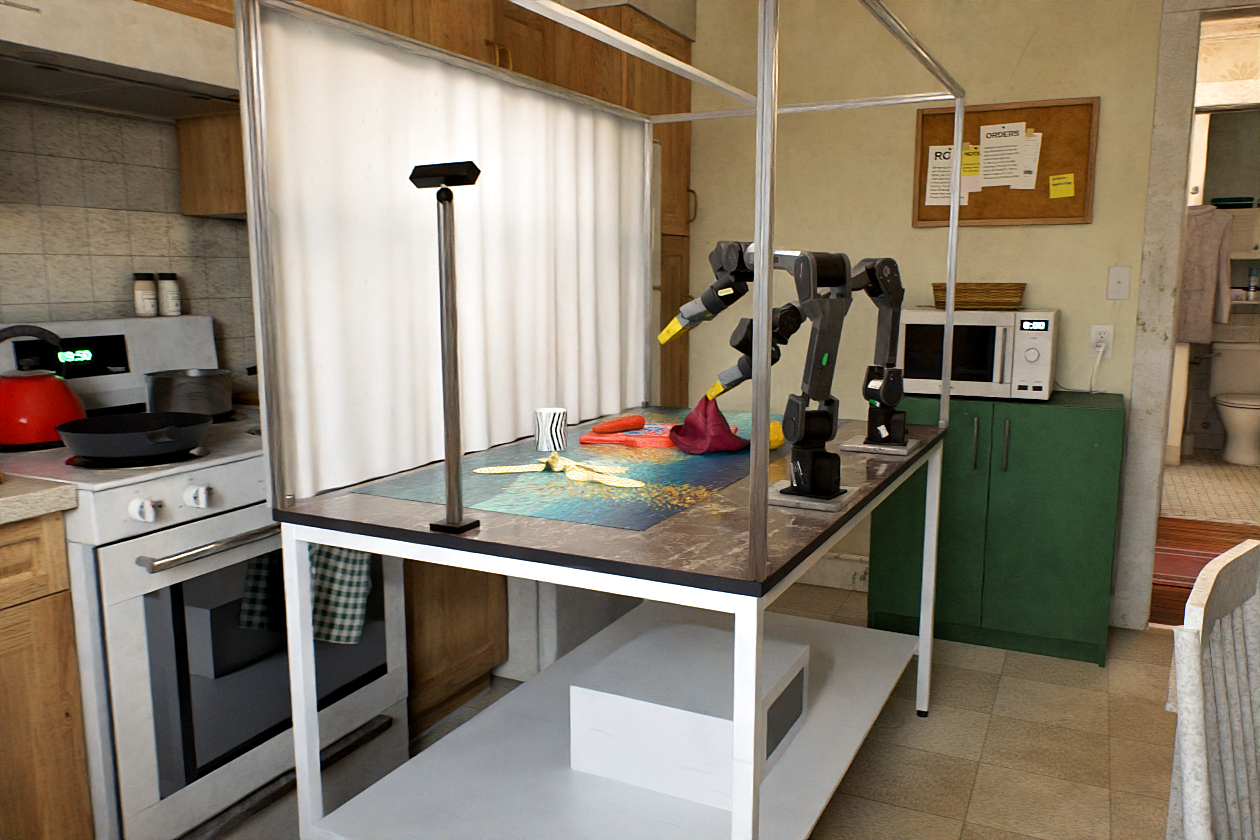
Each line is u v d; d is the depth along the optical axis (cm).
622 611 324.7
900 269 362.4
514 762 205.1
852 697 236.4
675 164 376.8
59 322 210.6
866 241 366.4
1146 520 336.9
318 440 186.0
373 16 258.5
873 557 336.0
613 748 196.7
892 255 363.0
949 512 322.5
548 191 249.3
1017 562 315.4
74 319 221.9
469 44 297.6
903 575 332.3
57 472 166.6
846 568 386.5
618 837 177.8
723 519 165.2
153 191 238.0
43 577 158.0
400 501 178.3
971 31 340.3
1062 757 253.0
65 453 184.1
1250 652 138.4
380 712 226.3
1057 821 223.5
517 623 289.2
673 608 299.1
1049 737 263.9
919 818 224.8
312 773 180.9
